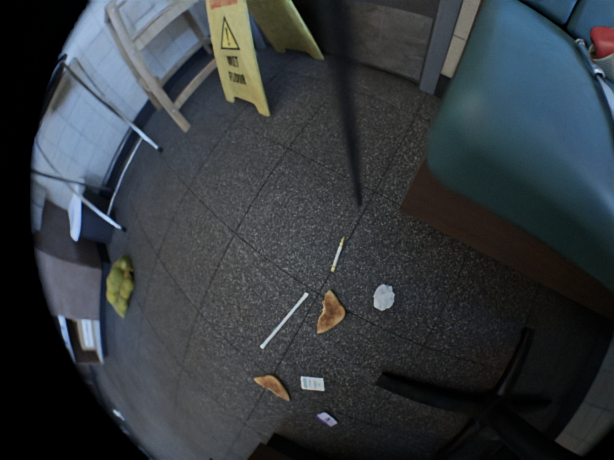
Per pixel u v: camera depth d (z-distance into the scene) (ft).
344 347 1.417
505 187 0.382
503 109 0.300
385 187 1.854
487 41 0.389
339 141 2.014
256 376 1.261
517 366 1.113
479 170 0.390
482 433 0.948
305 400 1.217
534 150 0.293
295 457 0.764
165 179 1.931
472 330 1.428
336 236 1.720
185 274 1.565
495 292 1.527
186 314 1.419
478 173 0.400
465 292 1.545
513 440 0.436
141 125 2.254
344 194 1.837
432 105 2.170
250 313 1.488
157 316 1.351
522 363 1.119
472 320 1.459
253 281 1.585
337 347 1.417
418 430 1.073
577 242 0.348
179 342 1.288
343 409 1.196
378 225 1.748
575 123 0.290
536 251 0.852
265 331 1.440
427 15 1.399
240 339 1.395
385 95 2.213
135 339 1.134
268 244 1.694
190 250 1.652
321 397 1.239
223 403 1.086
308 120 2.109
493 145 0.327
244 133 2.086
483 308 1.487
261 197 1.835
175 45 2.109
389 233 1.725
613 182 0.244
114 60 0.953
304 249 1.684
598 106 0.331
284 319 1.468
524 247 0.897
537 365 1.195
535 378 1.133
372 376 1.324
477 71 0.343
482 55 0.364
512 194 0.386
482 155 0.355
